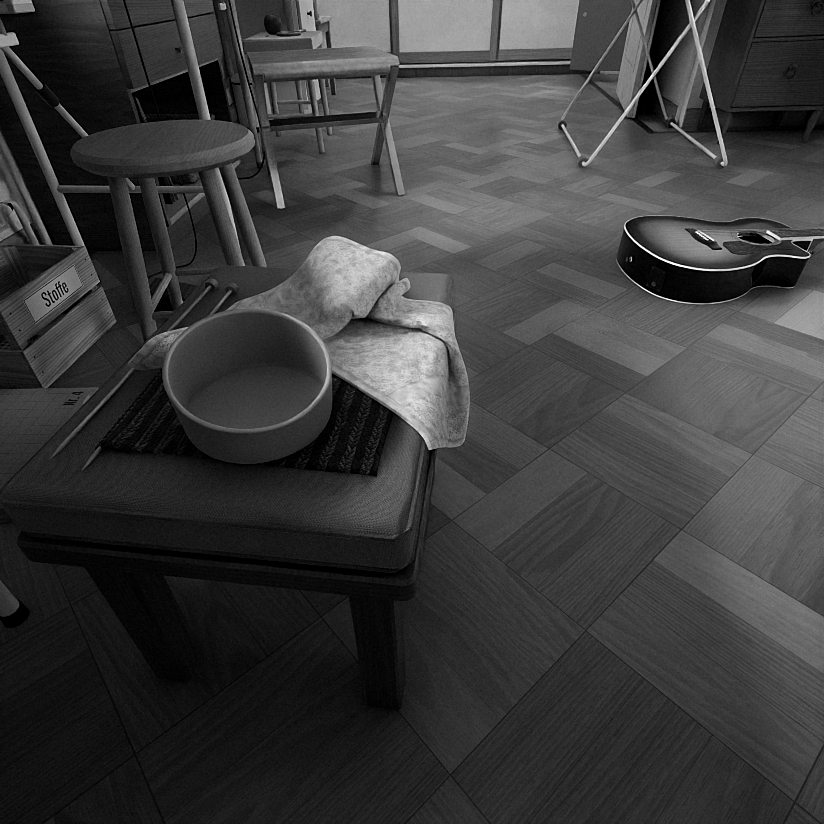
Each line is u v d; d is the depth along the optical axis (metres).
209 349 0.507
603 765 0.601
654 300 1.427
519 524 0.862
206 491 0.446
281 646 0.715
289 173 2.423
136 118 1.519
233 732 0.636
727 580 0.776
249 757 0.615
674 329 1.311
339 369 0.568
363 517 0.421
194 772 0.605
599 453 0.983
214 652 0.711
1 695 0.676
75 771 0.610
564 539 0.837
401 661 0.615
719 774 0.593
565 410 1.081
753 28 2.315
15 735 0.641
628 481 0.928
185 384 0.488
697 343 1.260
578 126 2.991
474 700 0.656
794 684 0.664
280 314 0.509
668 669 0.680
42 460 0.480
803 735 0.621
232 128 1.026
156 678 0.687
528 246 1.726
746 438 1.006
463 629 0.727
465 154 2.603
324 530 0.419
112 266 1.677
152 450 0.482
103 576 0.544
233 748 0.623
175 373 0.471
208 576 0.470
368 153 2.660
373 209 2.031
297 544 0.432
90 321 1.307
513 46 4.359
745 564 0.796
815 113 2.510
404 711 0.648
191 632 0.677
